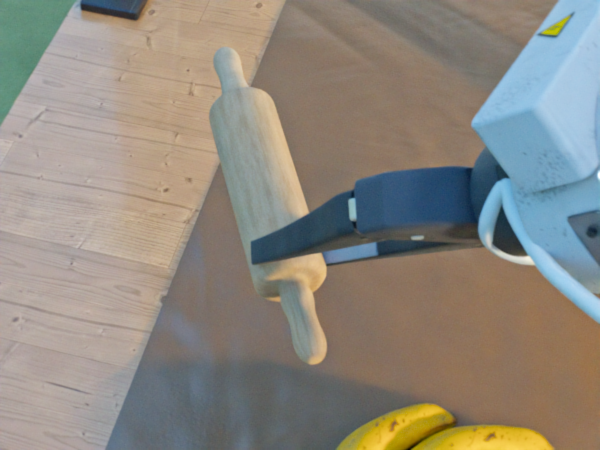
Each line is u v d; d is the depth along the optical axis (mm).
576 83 426
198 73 1106
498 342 917
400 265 964
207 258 957
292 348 903
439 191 508
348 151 1047
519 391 888
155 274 944
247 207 668
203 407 863
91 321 910
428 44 1151
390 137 1062
